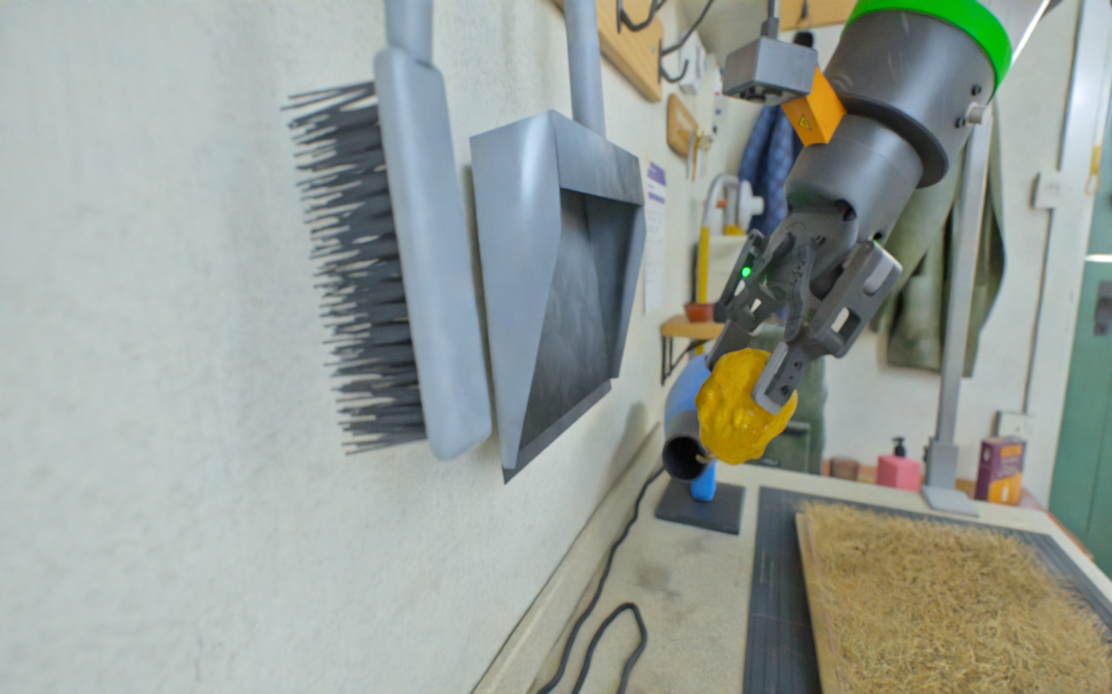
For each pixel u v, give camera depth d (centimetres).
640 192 48.1
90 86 16.4
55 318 16.0
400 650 32.4
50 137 15.6
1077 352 158.5
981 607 52.9
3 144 14.7
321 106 24.6
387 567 30.8
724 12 102.2
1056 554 67.5
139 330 18.1
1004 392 166.8
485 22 37.2
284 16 22.5
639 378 86.4
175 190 18.9
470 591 40.0
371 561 29.5
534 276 31.6
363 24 26.6
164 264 18.7
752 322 40.7
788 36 175.9
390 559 31.0
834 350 31.8
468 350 22.0
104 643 17.7
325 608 26.6
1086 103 148.5
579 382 46.5
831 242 33.8
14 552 15.4
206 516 20.6
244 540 22.2
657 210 90.1
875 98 31.9
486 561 42.1
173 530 19.5
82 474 16.8
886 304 164.1
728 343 40.4
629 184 44.8
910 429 178.3
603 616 56.6
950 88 31.2
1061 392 161.2
